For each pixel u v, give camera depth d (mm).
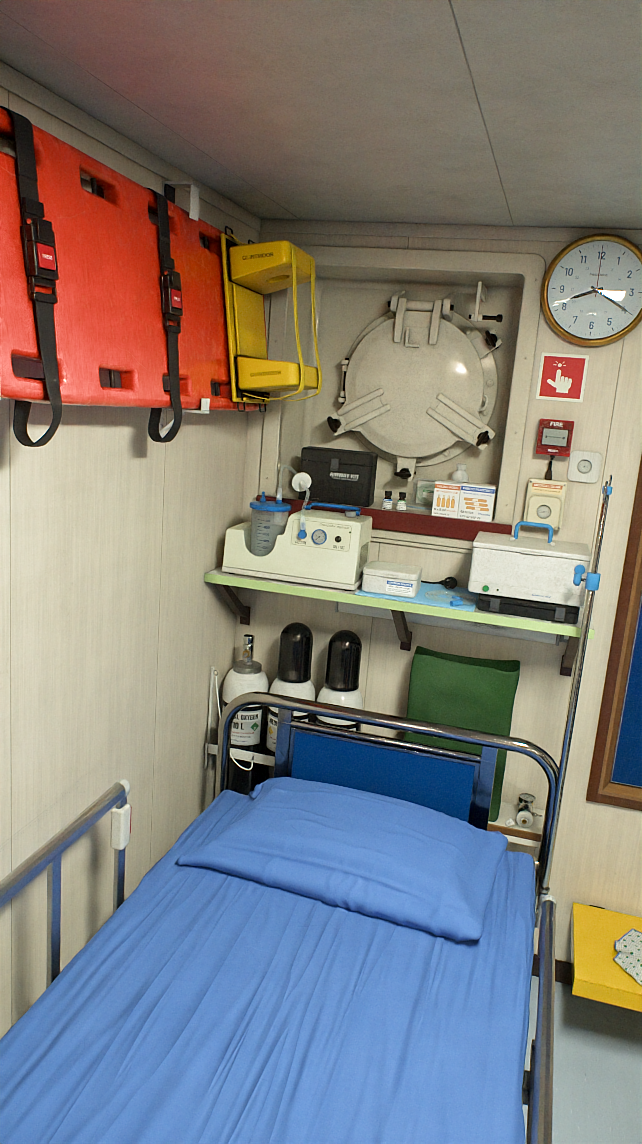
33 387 1304
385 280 2524
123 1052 1405
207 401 1923
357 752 2278
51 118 1432
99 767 1912
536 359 2263
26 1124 1253
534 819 2436
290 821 1973
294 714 2464
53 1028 1446
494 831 2343
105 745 1925
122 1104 1305
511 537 2195
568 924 2547
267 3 1017
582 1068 2258
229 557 2347
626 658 2342
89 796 1884
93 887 1963
